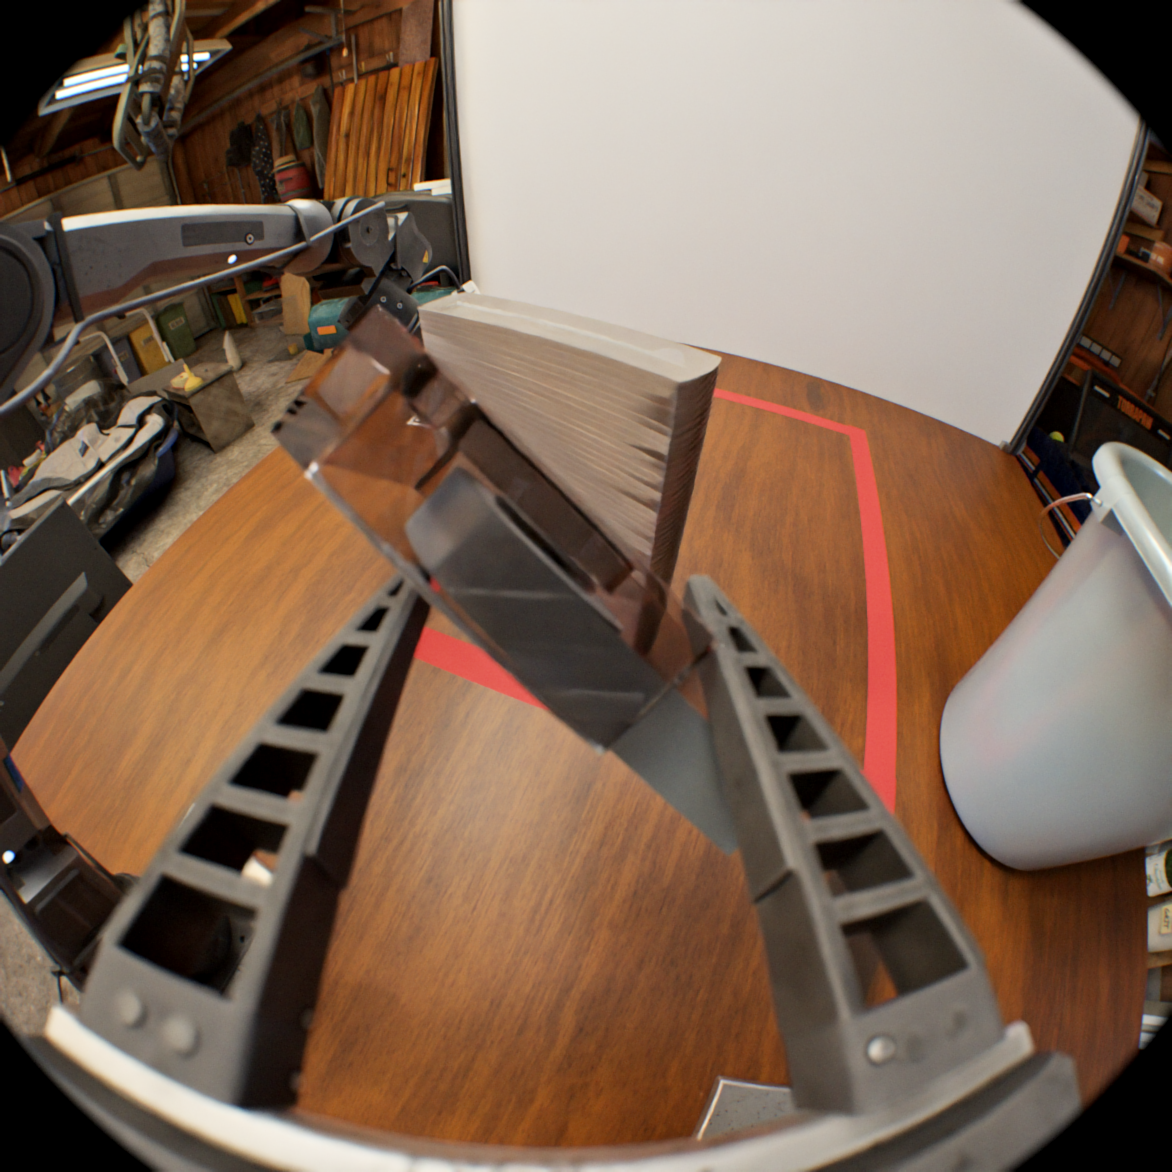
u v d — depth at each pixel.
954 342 0.606
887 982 0.205
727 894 0.262
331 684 0.069
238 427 1.960
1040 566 0.469
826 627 0.406
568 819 0.299
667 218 0.666
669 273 0.747
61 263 0.078
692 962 0.233
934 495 0.555
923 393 0.704
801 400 0.708
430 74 1.650
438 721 0.344
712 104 0.480
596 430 0.236
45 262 0.066
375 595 0.090
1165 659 0.108
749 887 0.059
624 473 0.243
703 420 0.235
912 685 0.362
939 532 0.502
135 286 0.122
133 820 0.254
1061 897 0.209
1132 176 0.197
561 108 0.551
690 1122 0.157
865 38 0.296
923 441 0.657
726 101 0.468
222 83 1.714
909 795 0.296
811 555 0.467
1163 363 0.797
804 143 0.478
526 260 0.815
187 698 0.337
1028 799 0.201
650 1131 0.155
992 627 0.403
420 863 0.273
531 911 0.256
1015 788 0.213
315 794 0.051
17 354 0.069
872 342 0.686
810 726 0.071
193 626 0.391
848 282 0.627
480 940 0.241
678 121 0.521
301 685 0.067
